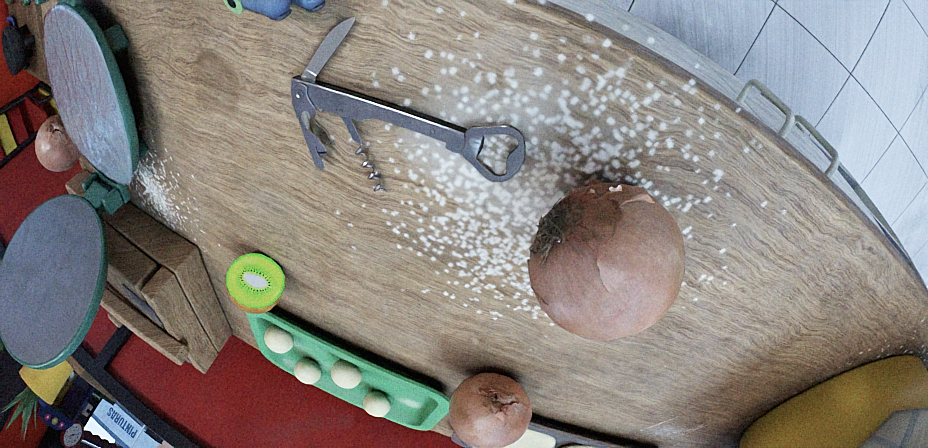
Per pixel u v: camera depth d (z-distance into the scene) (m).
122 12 0.182
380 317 0.331
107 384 0.408
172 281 0.327
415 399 0.438
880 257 0.148
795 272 0.181
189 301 0.371
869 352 0.199
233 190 0.275
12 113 0.762
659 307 0.138
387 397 0.462
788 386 0.255
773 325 0.214
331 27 0.168
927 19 0.369
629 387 0.307
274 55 0.186
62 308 0.210
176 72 0.210
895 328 0.173
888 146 0.679
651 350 0.264
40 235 0.228
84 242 0.246
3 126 0.728
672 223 0.144
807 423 0.223
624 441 0.396
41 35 0.585
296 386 0.567
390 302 0.310
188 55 0.198
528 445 0.427
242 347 0.576
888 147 0.681
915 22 0.407
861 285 0.166
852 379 0.207
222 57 0.194
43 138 0.240
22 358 0.167
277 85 0.199
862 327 0.186
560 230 0.152
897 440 0.117
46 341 0.188
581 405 0.350
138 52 0.205
